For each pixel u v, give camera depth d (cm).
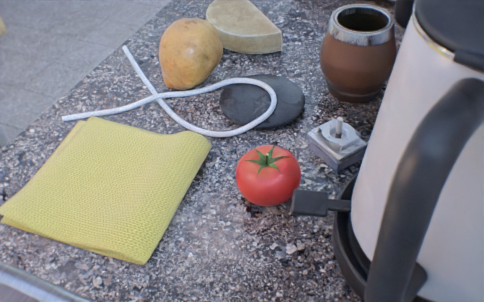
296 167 46.2
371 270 29.8
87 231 45.5
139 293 42.0
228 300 41.3
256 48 65.7
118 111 58.9
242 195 49.3
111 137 54.0
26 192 48.6
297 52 66.9
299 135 55.2
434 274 35.4
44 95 211.2
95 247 44.4
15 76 222.1
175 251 44.9
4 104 207.9
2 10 266.3
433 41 28.6
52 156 52.8
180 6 77.2
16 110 204.7
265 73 63.8
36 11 264.1
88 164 51.5
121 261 44.4
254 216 47.4
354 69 54.5
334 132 52.2
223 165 52.4
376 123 37.2
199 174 51.6
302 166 51.8
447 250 33.8
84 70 223.3
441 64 28.5
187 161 50.1
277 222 46.8
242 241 45.4
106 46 236.8
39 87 215.5
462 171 30.3
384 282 29.0
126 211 46.3
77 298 41.5
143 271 43.6
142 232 44.6
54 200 48.2
